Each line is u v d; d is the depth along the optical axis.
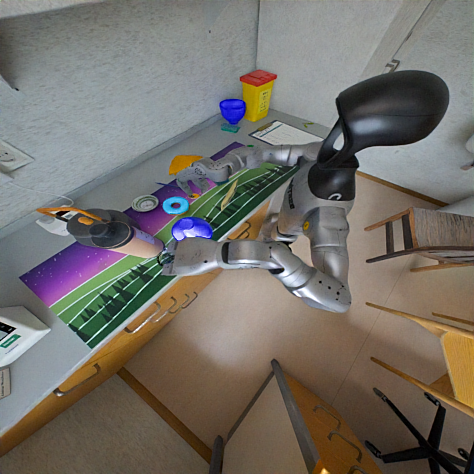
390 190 1.763
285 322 1.187
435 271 1.365
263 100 0.750
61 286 0.460
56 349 0.395
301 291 0.233
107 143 0.576
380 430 0.942
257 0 0.605
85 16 0.374
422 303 1.252
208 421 0.954
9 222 0.531
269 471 0.584
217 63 0.658
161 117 0.646
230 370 1.060
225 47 0.638
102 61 0.438
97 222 0.428
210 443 0.914
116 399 0.874
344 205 0.332
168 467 0.741
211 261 0.233
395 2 0.467
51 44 0.368
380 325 1.183
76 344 0.400
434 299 1.266
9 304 0.440
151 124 0.637
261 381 1.037
